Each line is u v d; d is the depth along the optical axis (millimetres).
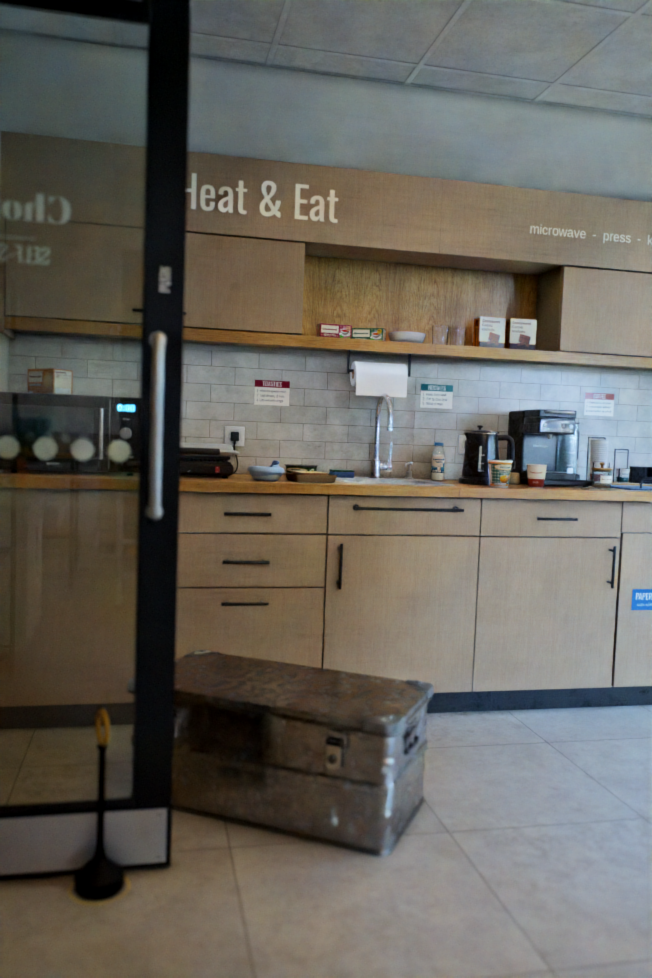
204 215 3187
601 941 1796
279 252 3259
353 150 3543
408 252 3401
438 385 3687
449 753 2847
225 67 3406
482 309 3715
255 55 3347
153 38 1871
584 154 3769
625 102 3669
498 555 3197
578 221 3518
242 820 2269
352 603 3086
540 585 3245
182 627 2958
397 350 3391
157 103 1884
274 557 3010
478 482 3343
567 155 3752
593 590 3296
